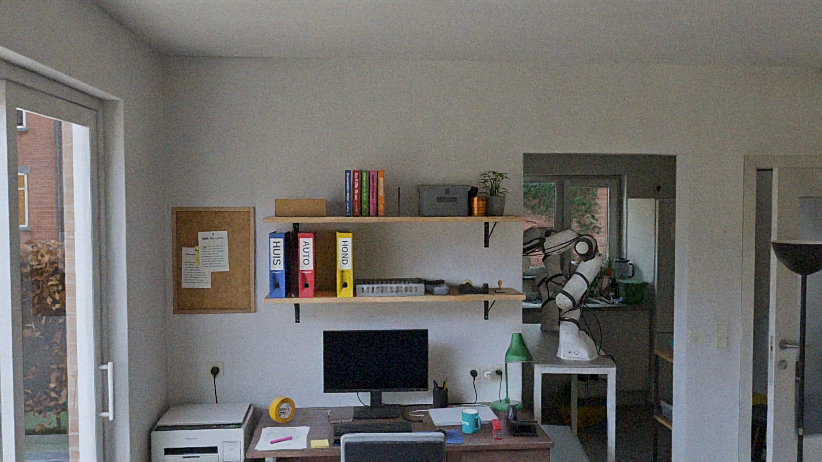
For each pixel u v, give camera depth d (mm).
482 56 3629
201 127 3625
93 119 2865
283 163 3672
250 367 3701
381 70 3700
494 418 3466
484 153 3772
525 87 3778
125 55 2993
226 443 3286
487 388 3829
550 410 6090
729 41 3287
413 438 2827
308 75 3665
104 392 2951
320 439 3221
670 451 4312
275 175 3671
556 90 3795
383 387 3586
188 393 3676
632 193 6695
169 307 3648
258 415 3716
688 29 3052
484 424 3433
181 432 3265
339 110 3688
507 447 3162
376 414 3551
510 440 3206
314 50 3478
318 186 3695
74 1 2430
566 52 3531
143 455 3229
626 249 6712
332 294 3543
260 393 3712
